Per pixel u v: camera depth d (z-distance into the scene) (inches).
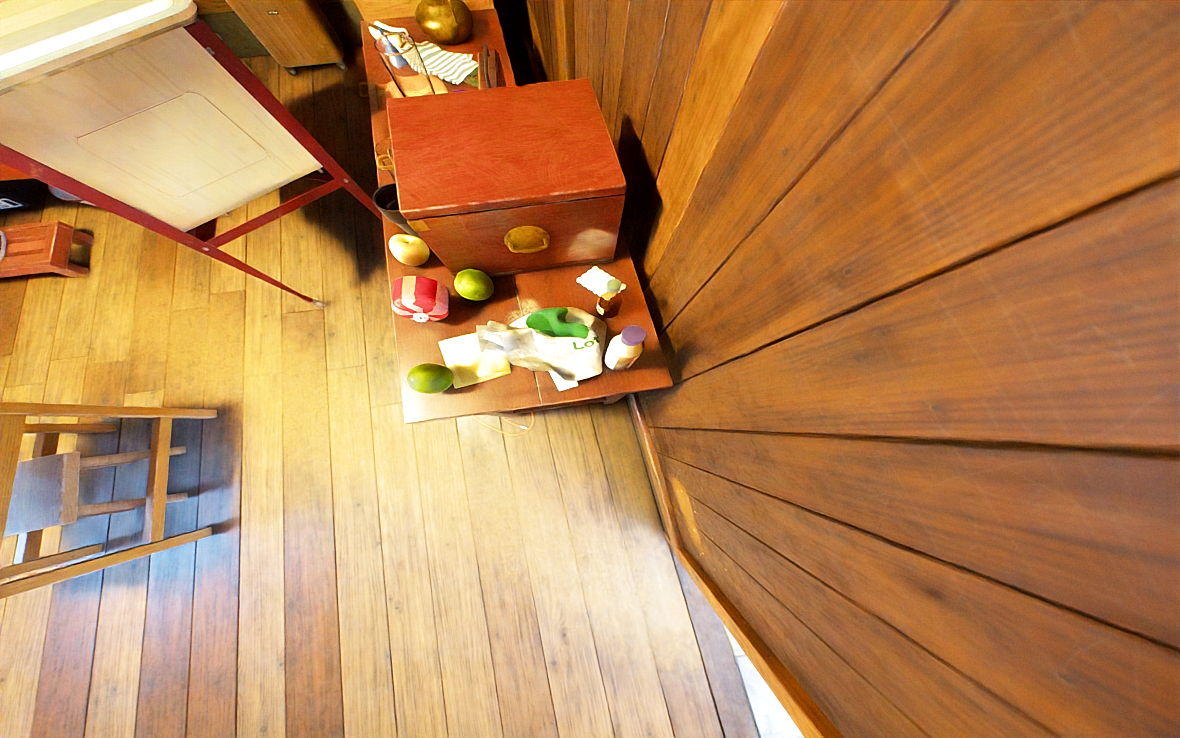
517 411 45.68
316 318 56.77
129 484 49.57
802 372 11.43
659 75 16.27
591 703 42.53
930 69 6.11
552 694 42.78
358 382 53.77
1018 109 5.19
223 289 58.24
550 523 48.20
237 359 54.79
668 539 45.21
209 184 33.85
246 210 62.69
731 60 11.14
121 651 43.98
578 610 45.28
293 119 33.23
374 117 28.90
